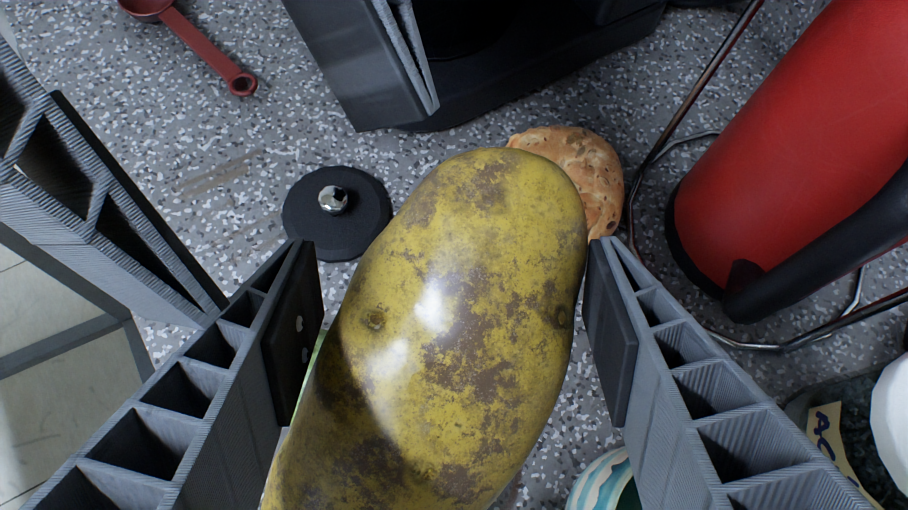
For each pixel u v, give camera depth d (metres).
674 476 0.079
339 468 0.107
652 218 0.433
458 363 0.105
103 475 0.072
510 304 0.106
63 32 0.467
